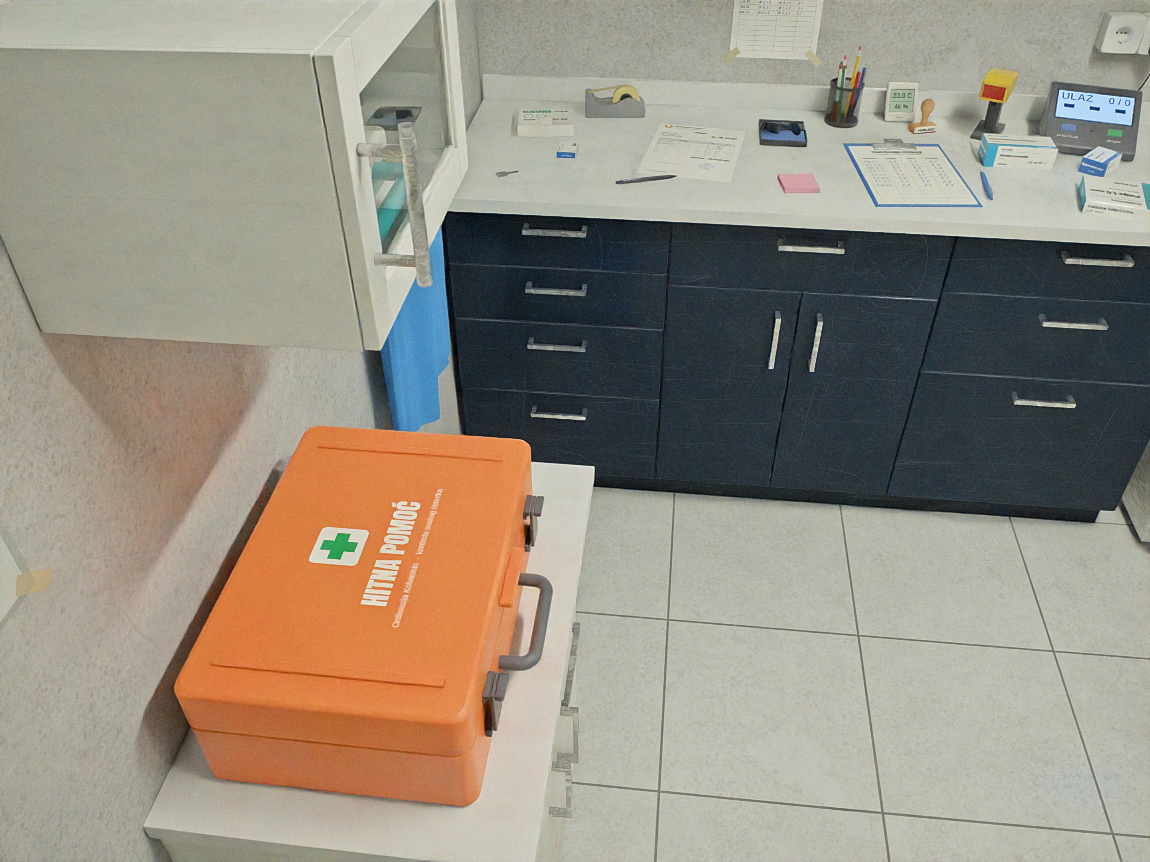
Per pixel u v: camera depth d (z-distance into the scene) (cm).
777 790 194.0
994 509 253.2
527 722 112.3
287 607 104.5
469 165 215.5
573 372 232.9
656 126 232.3
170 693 107.1
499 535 112.8
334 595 105.8
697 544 247.6
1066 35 223.0
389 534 113.0
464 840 101.1
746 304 215.3
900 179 207.5
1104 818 188.2
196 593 111.9
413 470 121.8
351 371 161.9
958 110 235.4
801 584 236.7
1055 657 218.8
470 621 102.9
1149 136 227.1
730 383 229.7
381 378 179.2
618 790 194.3
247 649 100.1
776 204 199.4
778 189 204.9
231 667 98.3
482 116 238.1
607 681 215.0
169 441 103.4
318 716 95.1
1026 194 202.7
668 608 231.2
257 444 126.2
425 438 126.7
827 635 224.4
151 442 99.7
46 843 85.8
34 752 83.4
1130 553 243.7
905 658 219.1
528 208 201.9
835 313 214.1
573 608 126.2
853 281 208.3
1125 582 236.1
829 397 228.9
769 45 232.5
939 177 208.3
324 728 96.4
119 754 97.3
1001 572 239.2
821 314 214.1
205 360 110.3
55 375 83.1
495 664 108.7
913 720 206.3
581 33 236.0
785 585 236.5
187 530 108.7
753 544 247.4
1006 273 202.8
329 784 103.6
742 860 182.7
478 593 105.9
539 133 227.2
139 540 98.6
